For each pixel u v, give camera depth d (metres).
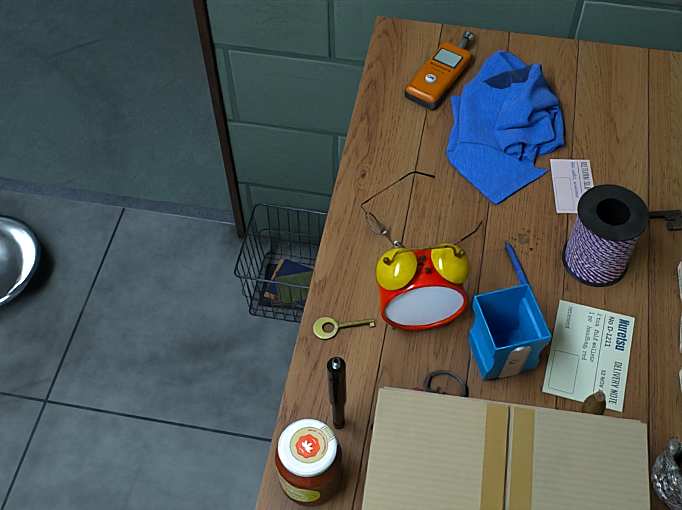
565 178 1.411
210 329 2.251
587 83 1.527
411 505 0.892
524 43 1.583
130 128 2.631
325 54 1.815
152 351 2.218
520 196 1.394
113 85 2.730
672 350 1.241
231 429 2.100
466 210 1.380
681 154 1.437
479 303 1.184
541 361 1.234
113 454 2.069
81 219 2.448
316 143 2.047
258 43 1.824
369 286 1.305
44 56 2.804
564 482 0.904
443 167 1.428
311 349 1.249
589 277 1.291
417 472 0.911
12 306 2.295
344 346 1.251
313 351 1.247
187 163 2.554
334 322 1.266
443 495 0.898
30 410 2.133
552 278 1.309
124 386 2.166
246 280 2.112
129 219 2.446
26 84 2.736
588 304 1.284
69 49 2.820
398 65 1.557
